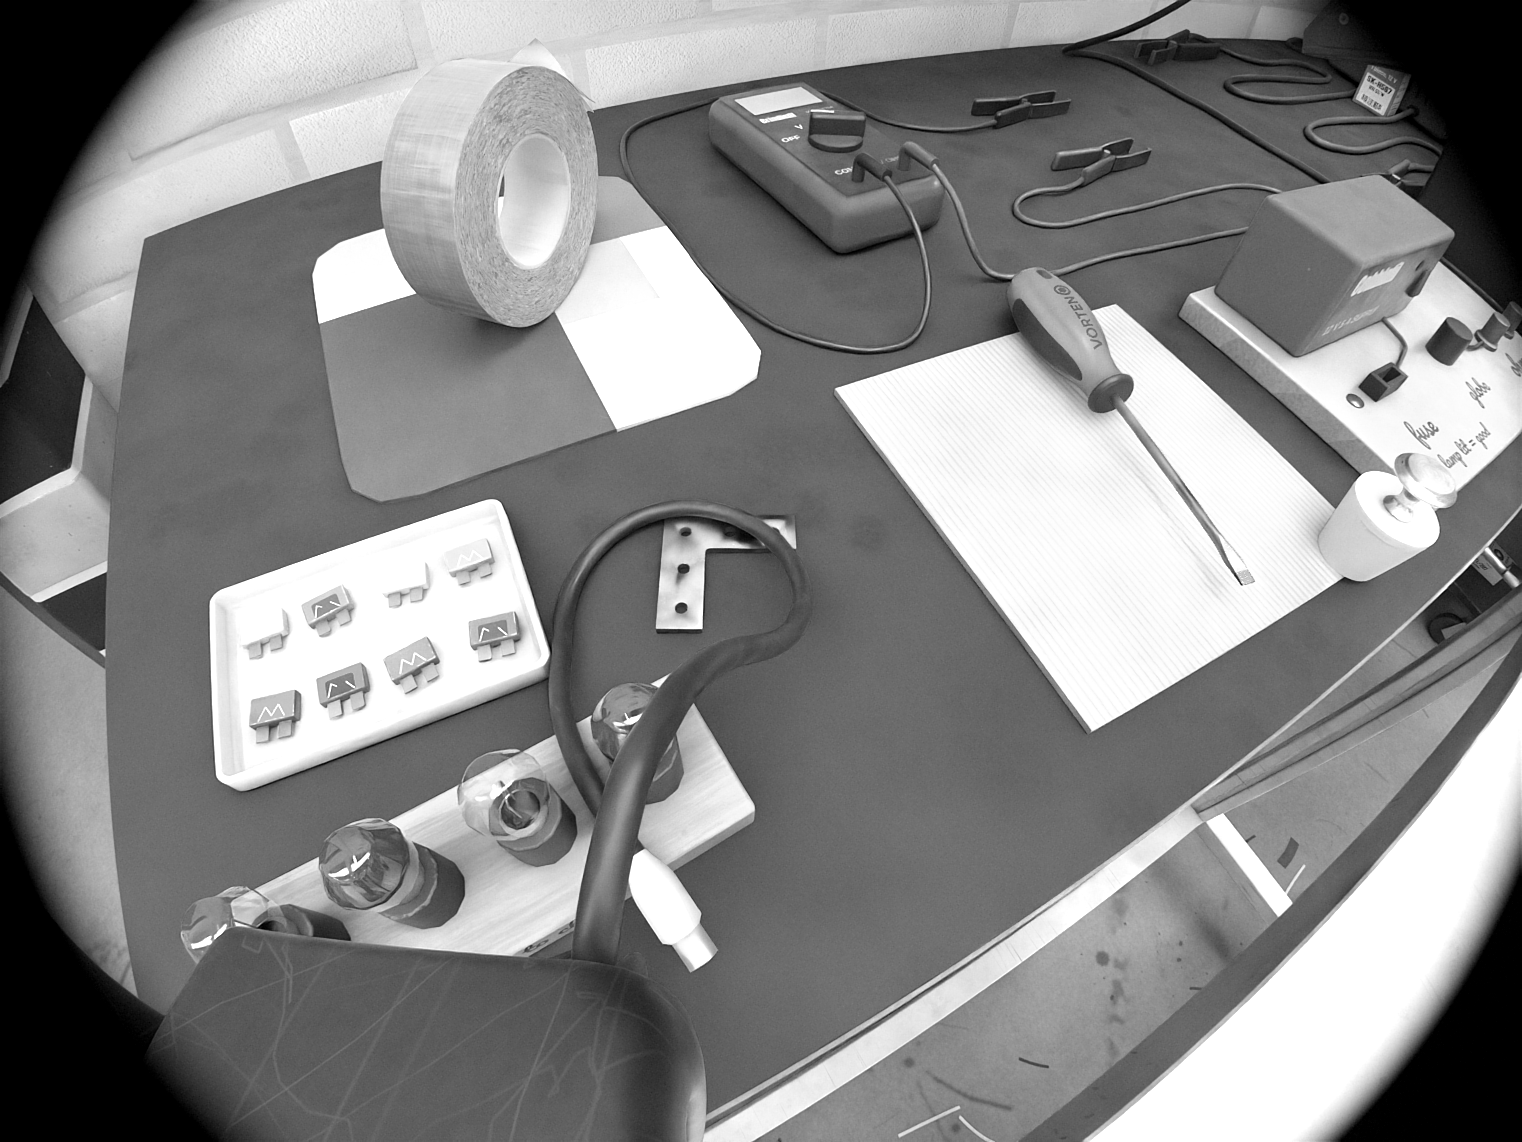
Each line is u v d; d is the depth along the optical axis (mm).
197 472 329
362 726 258
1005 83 634
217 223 460
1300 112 678
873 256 449
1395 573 324
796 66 636
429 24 470
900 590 306
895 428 356
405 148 291
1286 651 296
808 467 344
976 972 879
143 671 268
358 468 330
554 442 344
